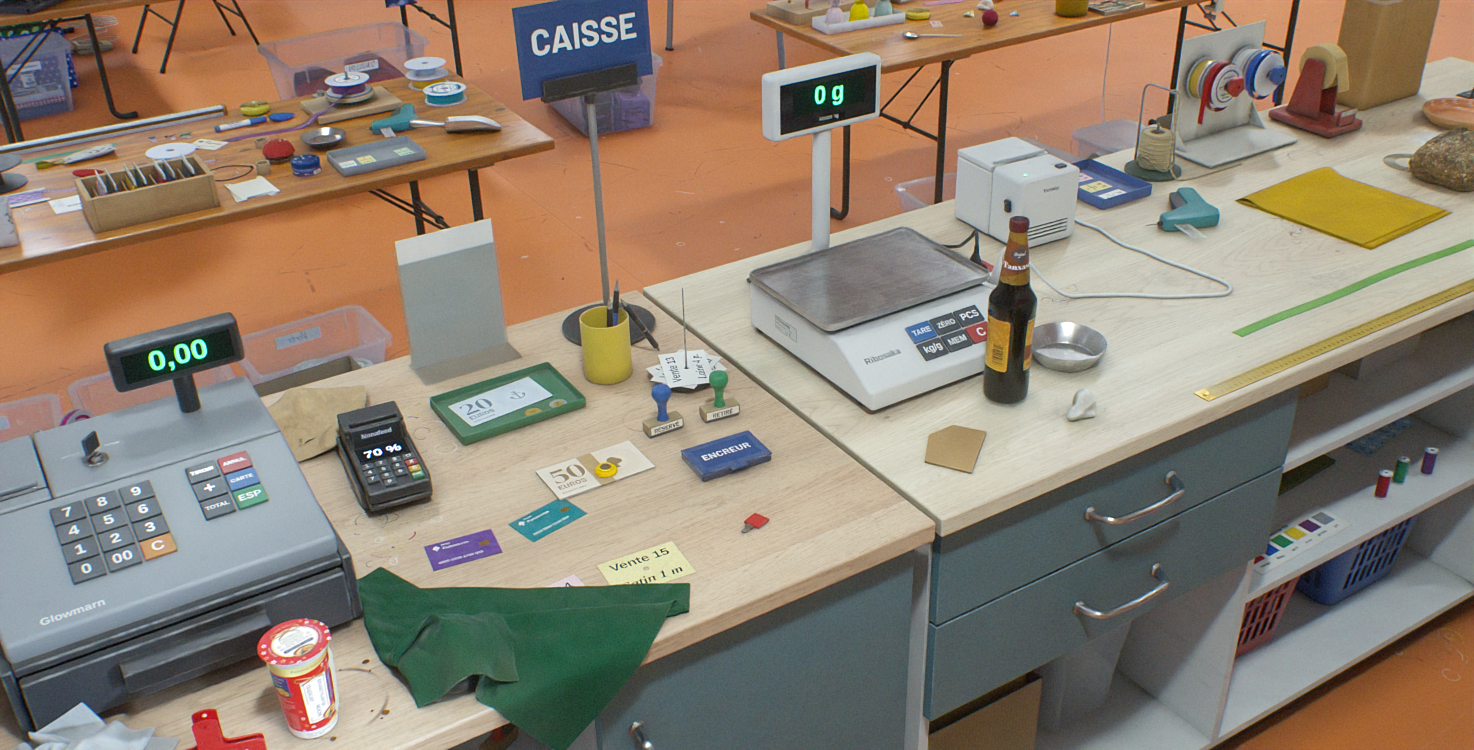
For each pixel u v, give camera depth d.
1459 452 2.740
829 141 2.106
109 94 5.761
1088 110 5.721
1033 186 2.352
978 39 4.008
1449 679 2.753
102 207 2.889
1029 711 2.373
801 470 1.832
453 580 1.643
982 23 4.151
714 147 5.427
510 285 4.389
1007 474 1.815
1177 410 1.945
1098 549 1.987
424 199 5.021
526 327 2.200
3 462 1.587
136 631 1.432
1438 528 2.892
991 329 1.916
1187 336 2.133
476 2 7.393
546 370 2.072
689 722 1.663
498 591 1.621
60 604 1.421
